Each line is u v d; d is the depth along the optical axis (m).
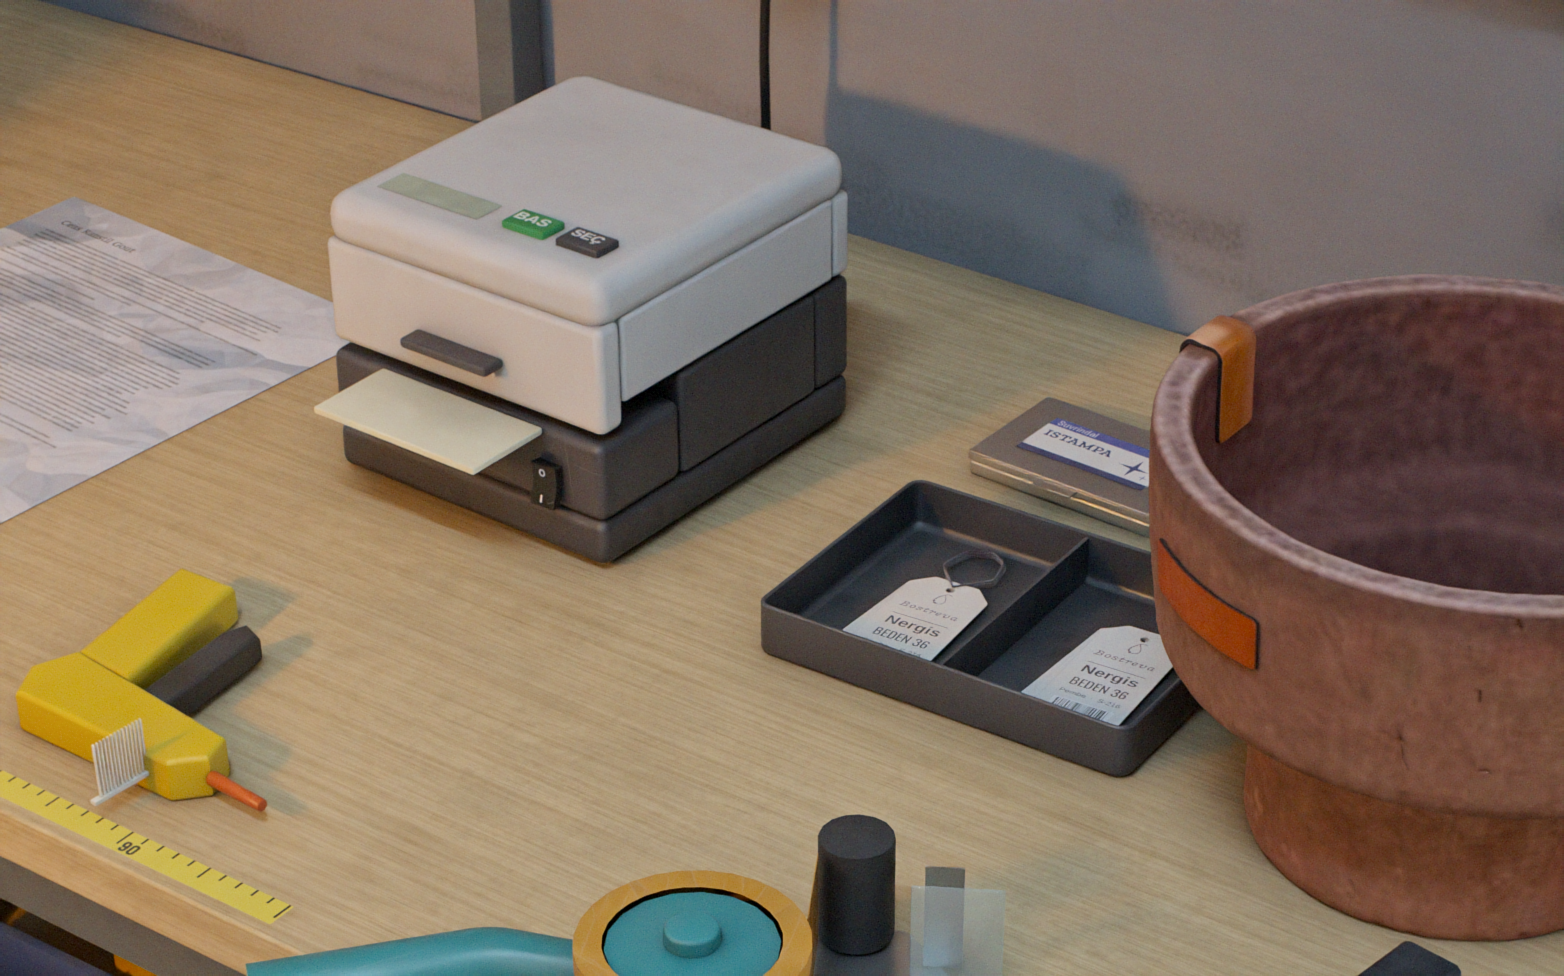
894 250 2.044
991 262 2.026
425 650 1.693
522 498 1.758
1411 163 1.815
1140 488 1.780
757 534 1.777
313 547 1.775
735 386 1.773
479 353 1.719
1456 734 1.367
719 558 1.758
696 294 1.714
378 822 1.575
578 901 1.524
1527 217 1.789
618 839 1.561
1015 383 1.906
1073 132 1.940
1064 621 1.699
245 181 2.142
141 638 1.662
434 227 1.707
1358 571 1.347
